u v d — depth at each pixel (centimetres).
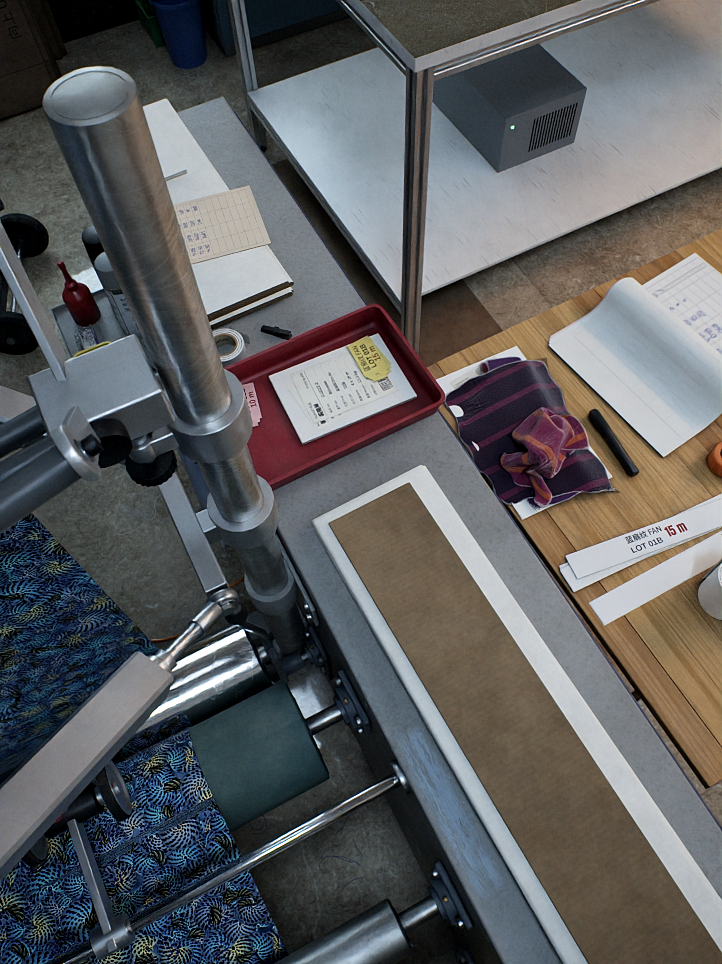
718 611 110.4
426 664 95.0
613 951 80.1
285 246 133.4
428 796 90.9
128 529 195.1
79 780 63.4
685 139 224.8
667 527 118.7
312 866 157.7
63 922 93.9
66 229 246.0
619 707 95.2
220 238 129.0
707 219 241.0
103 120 42.3
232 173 142.5
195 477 151.1
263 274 125.1
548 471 120.7
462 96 218.5
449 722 91.6
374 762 138.9
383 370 118.8
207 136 147.6
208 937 97.0
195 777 98.4
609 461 125.2
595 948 80.2
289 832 91.6
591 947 80.3
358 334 123.5
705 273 142.7
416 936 151.3
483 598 98.8
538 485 121.0
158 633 182.0
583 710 92.2
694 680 108.2
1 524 47.1
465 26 139.2
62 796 61.9
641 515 120.5
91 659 103.3
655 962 79.5
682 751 104.2
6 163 261.8
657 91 235.4
